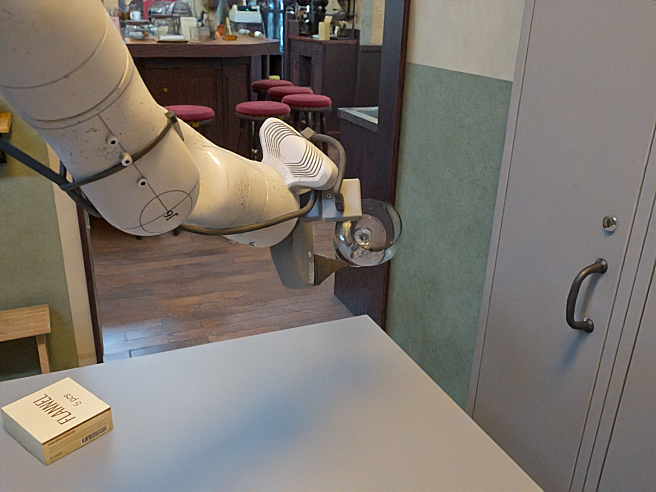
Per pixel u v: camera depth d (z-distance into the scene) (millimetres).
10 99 304
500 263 984
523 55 878
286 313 2623
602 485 836
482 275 1663
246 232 508
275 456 730
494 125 1540
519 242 935
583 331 834
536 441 955
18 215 1619
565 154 826
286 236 549
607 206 771
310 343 977
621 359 779
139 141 349
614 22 728
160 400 825
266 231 521
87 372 881
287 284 598
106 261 3079
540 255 895
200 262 3105
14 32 264
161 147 363
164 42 3402
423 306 1981
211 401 827
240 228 483
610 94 746
